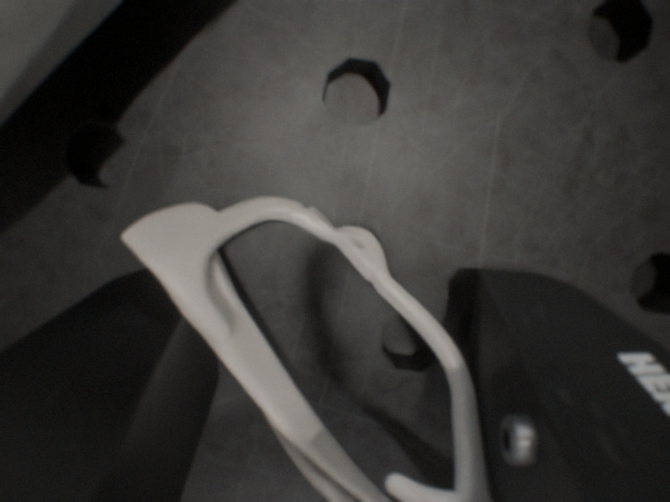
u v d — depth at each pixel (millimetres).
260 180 107
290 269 109
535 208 108
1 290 109
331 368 112
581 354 74
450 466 115
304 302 110
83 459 58
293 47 103
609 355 74
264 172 106
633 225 108
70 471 56
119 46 103
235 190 107
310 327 110
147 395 68
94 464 57
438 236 108
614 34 115
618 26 113
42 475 56
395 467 115
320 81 104
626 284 110
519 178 107
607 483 55
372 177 107
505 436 69
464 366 97
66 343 76
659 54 104
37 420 63
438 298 110
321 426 96
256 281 109
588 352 74
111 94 104
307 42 103
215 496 115
